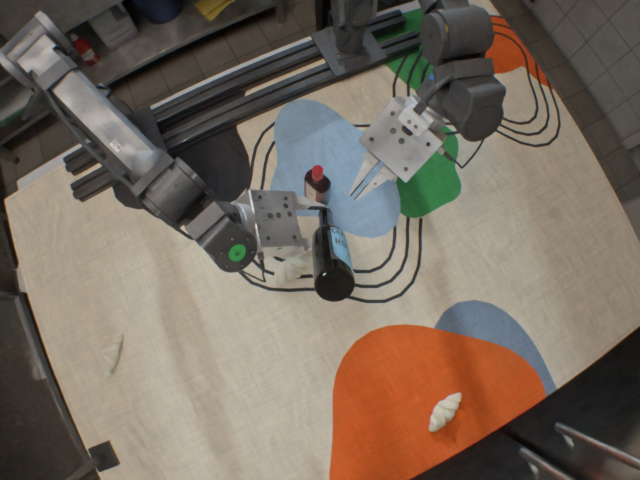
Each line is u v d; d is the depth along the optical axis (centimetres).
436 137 48.0
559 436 78.2
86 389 75.0
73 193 78.3
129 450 73.0
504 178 84.2
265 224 54.4
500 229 82.1
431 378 76.6
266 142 84.8
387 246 81.2
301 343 77.6
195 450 73.4
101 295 78.6
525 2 198.5
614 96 175.5
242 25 193.6
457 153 85.0
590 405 81.8
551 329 78.4
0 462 97.4
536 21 198.4
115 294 78.7
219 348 77.2
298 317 78.5
